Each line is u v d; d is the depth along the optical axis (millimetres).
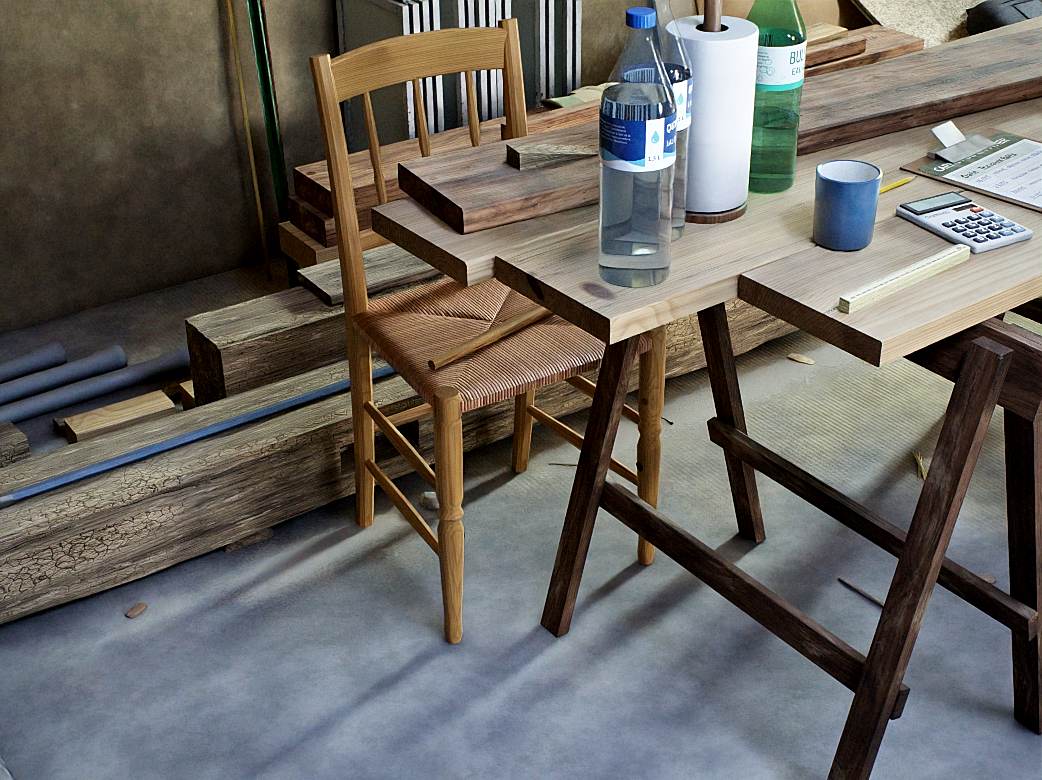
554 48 3574
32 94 3168
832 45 3747
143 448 2519
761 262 1834
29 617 2467
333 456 2655
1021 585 2024
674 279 1796
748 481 2532
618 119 1671
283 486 2618
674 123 1693
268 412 2629
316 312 2829
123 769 2159
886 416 2987
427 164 2031
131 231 3431
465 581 2535
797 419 2981
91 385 3062
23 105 3167
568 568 2365
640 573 2548
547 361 2267
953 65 2377
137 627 2439
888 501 2726
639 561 2572
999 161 2104
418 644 2392
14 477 2486
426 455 2785
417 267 2938
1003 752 2165
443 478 2228
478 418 2823
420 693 2291
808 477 2322
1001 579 2521
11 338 3330
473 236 1914
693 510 2712
